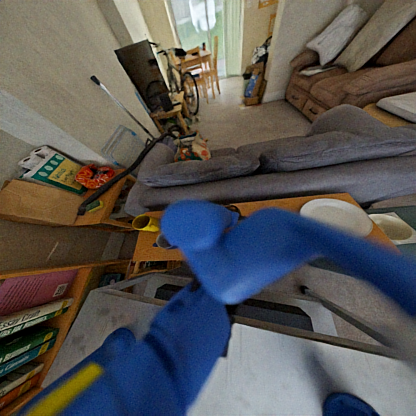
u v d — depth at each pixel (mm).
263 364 298
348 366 274
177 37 2784
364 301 697
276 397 270
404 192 547
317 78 1443
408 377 253
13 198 557
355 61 1289
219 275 102
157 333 118
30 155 725
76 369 269
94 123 839
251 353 311
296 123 1723
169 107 1720
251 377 291
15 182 576
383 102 946
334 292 740
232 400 279
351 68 1330
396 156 429
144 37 2343
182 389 95
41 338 510
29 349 479
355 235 60
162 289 661
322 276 791
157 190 563
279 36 1548
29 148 726
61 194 685
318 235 68
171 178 507
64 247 800
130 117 1224
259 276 93
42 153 687
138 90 1474
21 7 575
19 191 579
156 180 508
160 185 564
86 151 799
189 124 2330
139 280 682
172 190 546
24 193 587
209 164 472
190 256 114
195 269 112
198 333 128
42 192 631
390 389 250
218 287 101
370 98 1067
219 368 308
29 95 554
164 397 82
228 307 214
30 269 565
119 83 1147
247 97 2300
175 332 115
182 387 96
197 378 111
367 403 247
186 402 91
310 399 261
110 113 987
